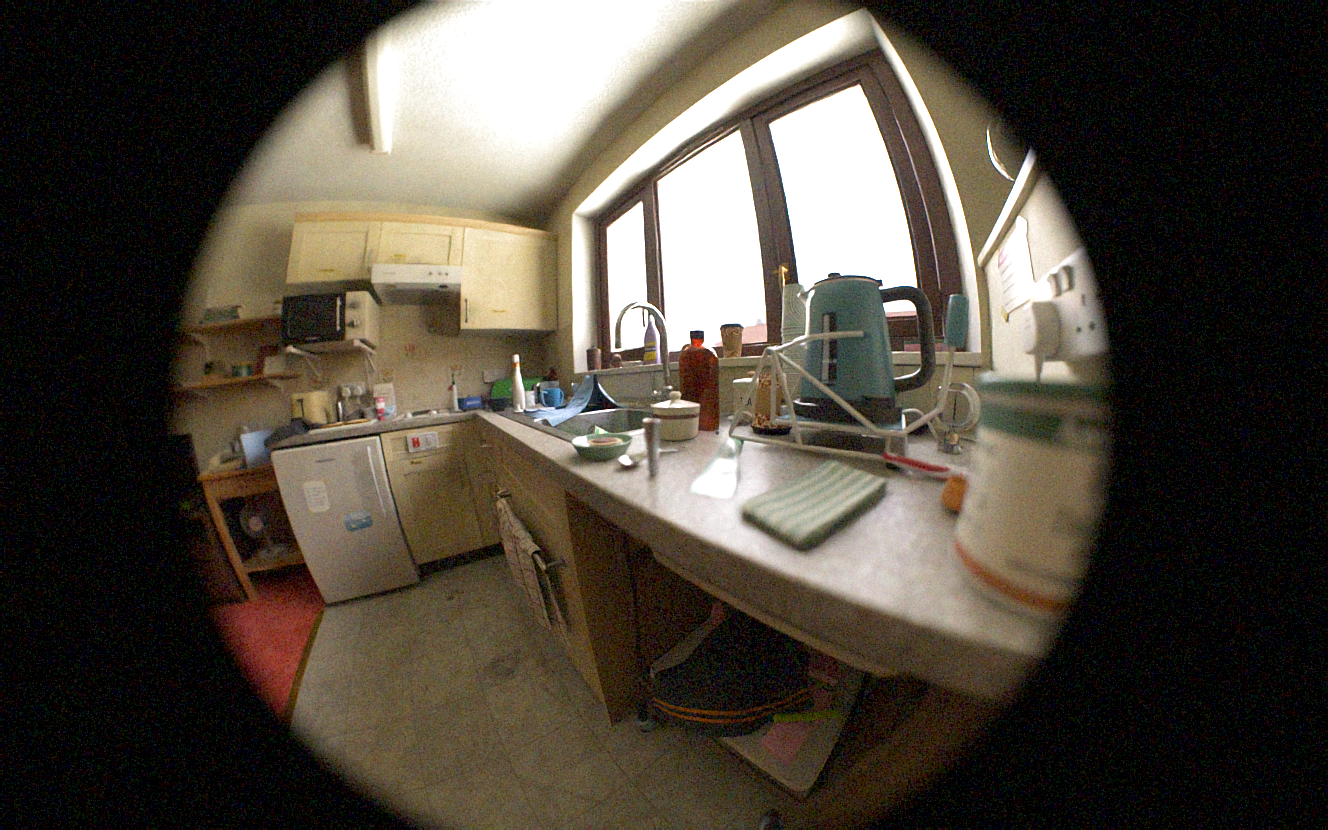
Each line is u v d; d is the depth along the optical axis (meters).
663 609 0.602
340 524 0.806
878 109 0.383
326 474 0.772
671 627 0.635
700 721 0.334
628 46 0.530
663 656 0.491
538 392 1.519
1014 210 0.128
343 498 0.821
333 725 0.290
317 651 0.501
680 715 0.360
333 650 0.541
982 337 0.313
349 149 0.626
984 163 0.201
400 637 0.725
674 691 0.399
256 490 0.633
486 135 0.887
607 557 0.477
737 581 0.159
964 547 0.092
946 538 0.122
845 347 0.321
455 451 1.188
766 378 0.484
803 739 0.257
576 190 1.407
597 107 0.839
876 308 0.300
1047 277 0.088
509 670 0.701
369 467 0.902
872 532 0.153
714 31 0.450
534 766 0.390
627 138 0.990
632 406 1.031
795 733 0.272
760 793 0.302
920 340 0.279
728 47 0.497
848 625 0.102
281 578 0.758
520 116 0.821
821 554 0.143
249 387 0.750
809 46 0.354
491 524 1.316
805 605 0.122
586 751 0.452
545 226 1.819
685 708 0.364
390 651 0.645
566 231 1.549
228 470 0.540
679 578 0.627
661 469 0.334
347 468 0.836
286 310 0.694
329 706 0.338
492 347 1.759
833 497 0.198
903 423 0.302
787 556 0.148
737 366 0.778
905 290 0.278
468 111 0.711
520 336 1.841
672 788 0.349
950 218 0.364
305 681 0.367
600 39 0.492
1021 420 0.064
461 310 1.346
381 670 0.553
